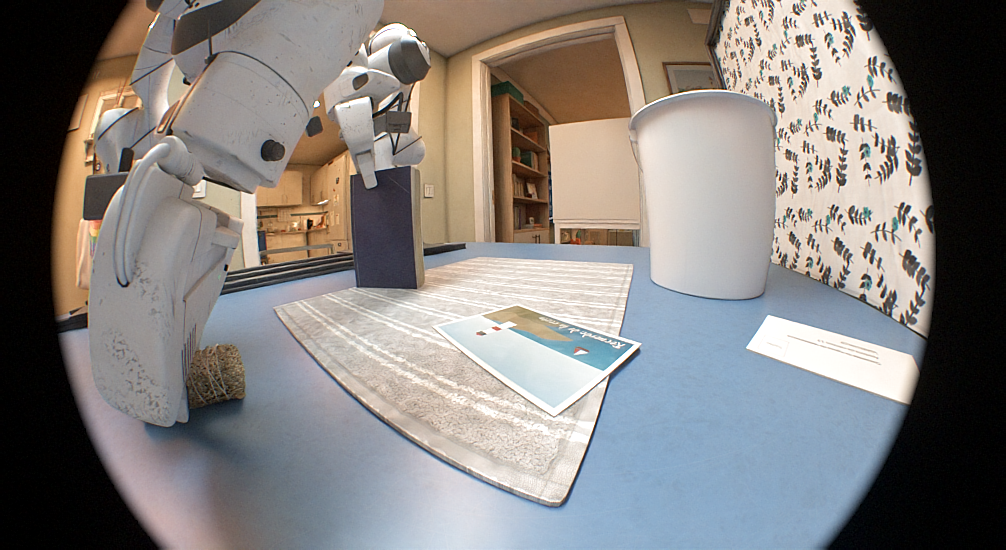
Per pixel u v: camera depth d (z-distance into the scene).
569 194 1.865
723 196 0.220
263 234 1.732
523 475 0.074
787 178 0.317
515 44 1.354
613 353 0.160
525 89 2.732
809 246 0.249
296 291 0.351
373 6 0.107
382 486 0.067
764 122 0.170
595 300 0.285
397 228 0.352
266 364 0.135
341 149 4.079
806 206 0.252
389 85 0.309
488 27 1.321
